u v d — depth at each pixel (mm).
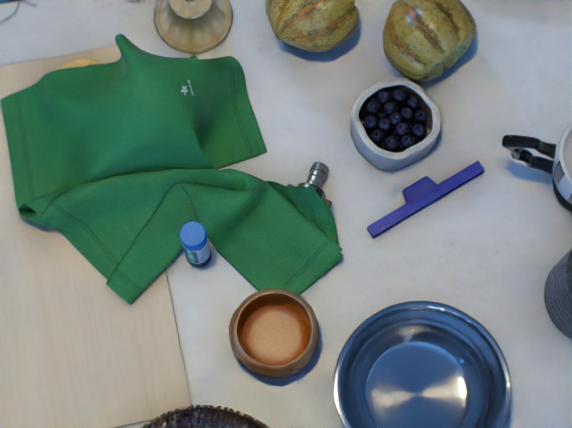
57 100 1438
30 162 1453
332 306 1421
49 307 1417
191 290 1425
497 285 1427
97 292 1421
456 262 1433
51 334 1410
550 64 1488
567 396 1398
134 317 1414
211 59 1444
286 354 1401
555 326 1416
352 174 1457
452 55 1455
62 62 1484
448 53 1414
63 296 1419
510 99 1478
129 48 1401
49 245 1433
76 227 1433
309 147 1464
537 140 1351
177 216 1431
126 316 1414
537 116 1473
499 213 1446
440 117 1473
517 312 1419
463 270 1431
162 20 1487
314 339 1360
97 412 1390
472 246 1437
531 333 1414
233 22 1500
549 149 1361
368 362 1399
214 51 1491
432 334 1402
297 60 1489
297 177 1456
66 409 1390
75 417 1388
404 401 1396
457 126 1470
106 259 1427
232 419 1293
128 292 1412
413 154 1424
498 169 1458
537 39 1495
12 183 1450
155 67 1391
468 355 1395
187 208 1430
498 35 1496
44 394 1394
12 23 1499
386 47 1434
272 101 1477
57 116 1447
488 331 1414
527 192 1452
